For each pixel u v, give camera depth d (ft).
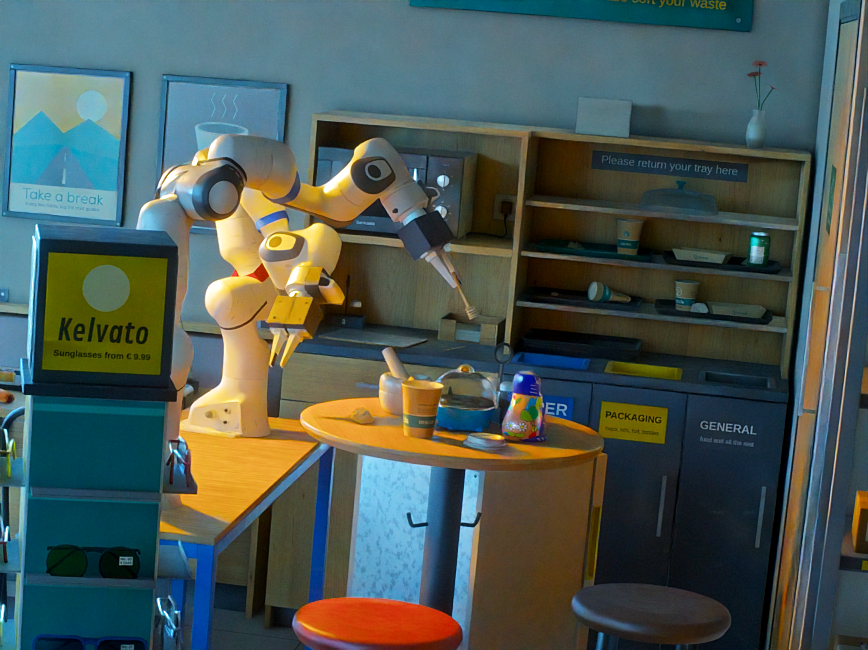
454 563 15.327
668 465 21.016
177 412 14.418
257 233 17.036
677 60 22.229
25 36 23.880
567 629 18.510
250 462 16.151
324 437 14.695
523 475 17.814
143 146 23.753
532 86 22.634
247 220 17.000
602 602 14.765
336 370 21.671
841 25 18.656
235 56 23.348
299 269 15.643
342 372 21.659
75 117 23.845
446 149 22.886
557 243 22.668
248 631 22.218
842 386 15.681
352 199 14.907
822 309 17.250
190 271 23.847
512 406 14.880
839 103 17.759
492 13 22.614
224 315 16.831
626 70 22.372
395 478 18.410
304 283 15.561
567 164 22.603
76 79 23.774
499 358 21.531
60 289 8.846
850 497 15.917
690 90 22.245
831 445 15.766
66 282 8.844
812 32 21.851
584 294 22.688
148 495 8.892
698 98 22.238
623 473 21.135
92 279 8.853
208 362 23.747
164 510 14.426
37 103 23.925
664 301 22.500
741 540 20.955
